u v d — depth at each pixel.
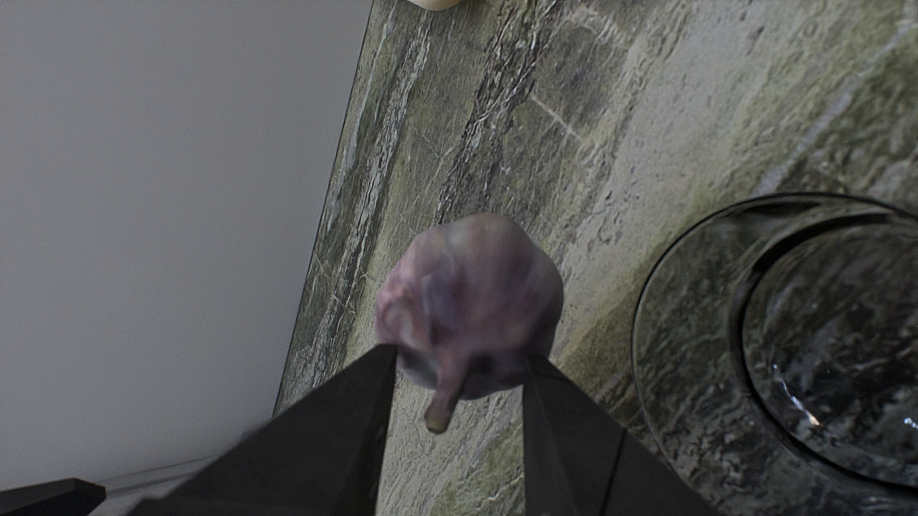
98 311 0.485
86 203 0.423
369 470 0.108
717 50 0.200
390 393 0.136
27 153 0.384
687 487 0.088
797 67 0.178
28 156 0.385
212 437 0.661
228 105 0.429
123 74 0.382
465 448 0.339
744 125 0.193
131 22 0.366
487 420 0.320
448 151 0.348
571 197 0.261
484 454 0.323
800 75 0.178
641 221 0.229
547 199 0.275
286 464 0.086
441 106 0.354
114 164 0.416
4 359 0.471
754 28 0.189
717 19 0.200
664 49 0.219
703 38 0.205
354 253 0.473
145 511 0.069
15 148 0.379
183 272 0.501
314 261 0.556
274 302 0.576
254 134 0.453
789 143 0.181
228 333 0.572
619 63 0.237
